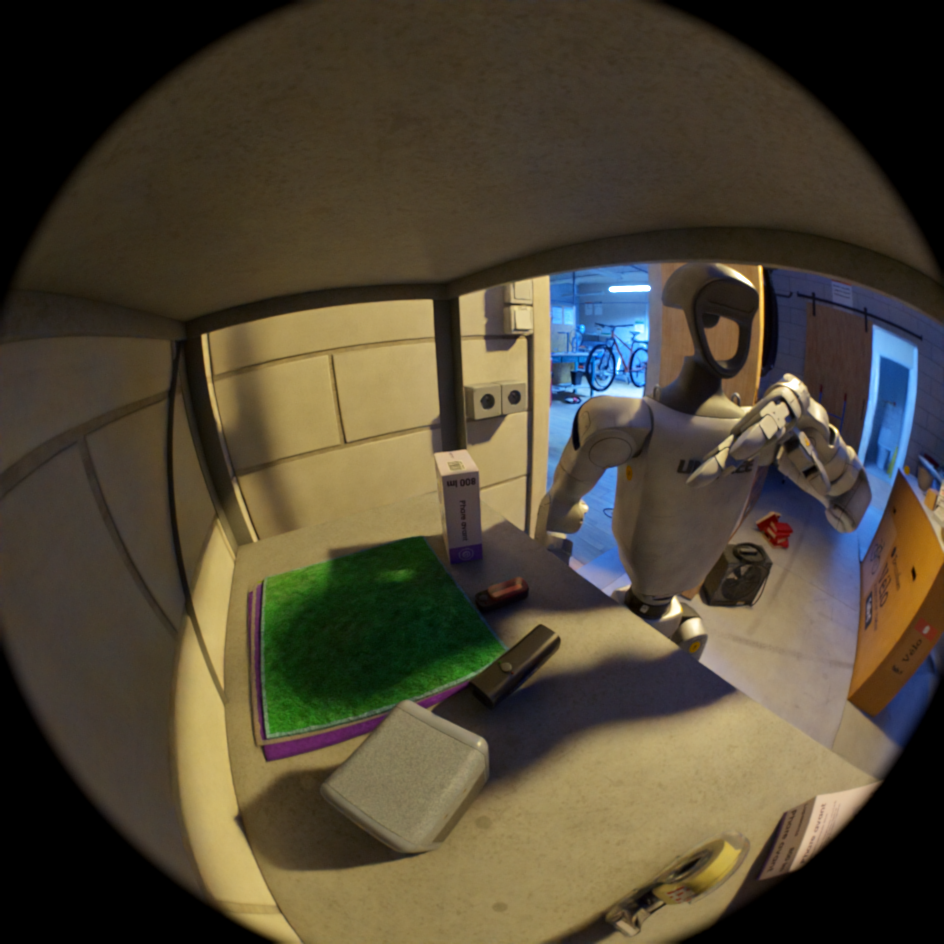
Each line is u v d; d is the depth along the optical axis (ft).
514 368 2.615
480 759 0.404
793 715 1.807
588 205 0.501
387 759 0.384
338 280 1.120
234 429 1.656
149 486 0.642
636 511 1.269
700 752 0.480
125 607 0.367
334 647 0.905
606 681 0.788
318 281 1.058
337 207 0.451
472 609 1.089
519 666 0.777
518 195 0.484
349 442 2.126
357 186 0.382
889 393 6.776
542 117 0.215
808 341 6.549
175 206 0.194
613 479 8.861
